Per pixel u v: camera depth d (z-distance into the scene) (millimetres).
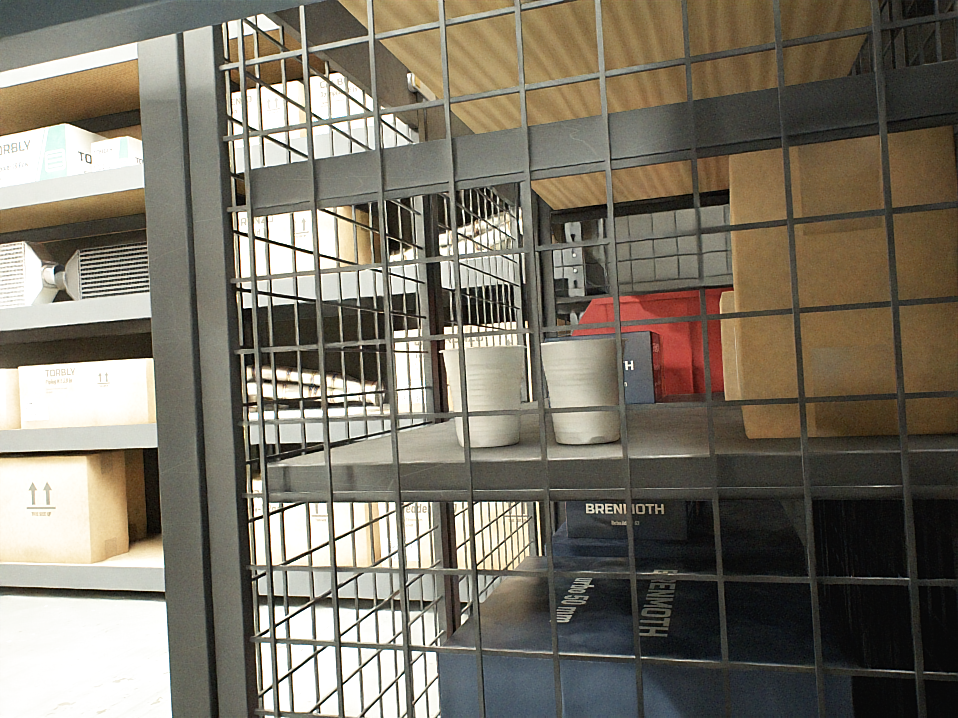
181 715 532
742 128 442
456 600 1132
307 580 2049
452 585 1124
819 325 506
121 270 2412
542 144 477
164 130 535
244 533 530
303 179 526
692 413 808
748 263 521
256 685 533
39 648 1862
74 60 2275
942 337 483
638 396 1052
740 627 604
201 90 532
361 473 515
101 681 1623
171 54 533
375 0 686
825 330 505
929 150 486
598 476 468
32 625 2054
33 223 2799
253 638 527
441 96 931
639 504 926
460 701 588
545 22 748
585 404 544
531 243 465
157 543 2547
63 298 2879
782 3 737
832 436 506
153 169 538
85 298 2454
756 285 519
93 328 2818
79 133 2446
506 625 641
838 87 427
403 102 1050
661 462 457
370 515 891
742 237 522
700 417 744
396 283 1971
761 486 440
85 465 2298
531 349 1671
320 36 825
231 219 538
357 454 572
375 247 2318
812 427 508
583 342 539
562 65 857
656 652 562
